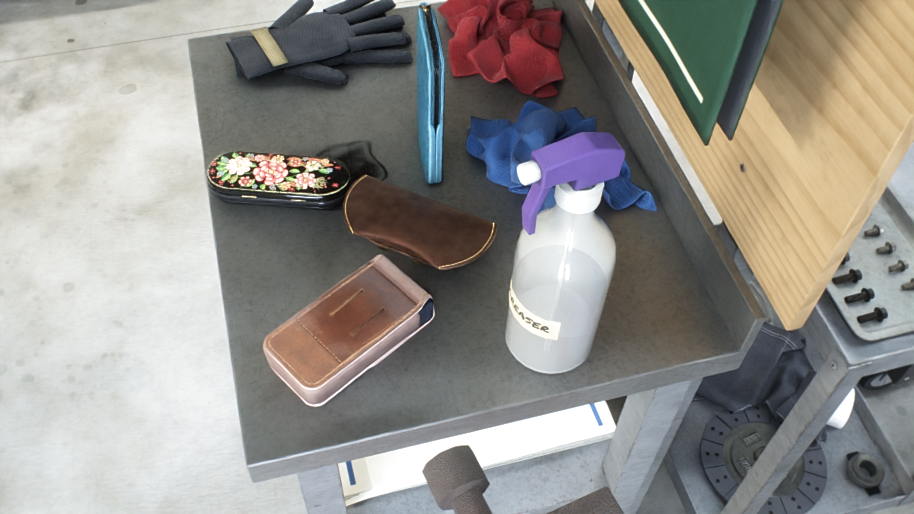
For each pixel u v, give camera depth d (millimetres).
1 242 2111
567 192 727
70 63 2503
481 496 368
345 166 1027
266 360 902
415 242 959
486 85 1162
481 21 1195
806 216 789
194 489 1755
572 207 736
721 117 713
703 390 1750
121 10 2653
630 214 1036
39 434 1814
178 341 1961
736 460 1665
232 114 1115
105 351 1939
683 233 1002
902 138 653
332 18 1190
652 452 1167
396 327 883
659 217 1035
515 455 1257
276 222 1012
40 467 1771
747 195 881
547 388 893
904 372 1762
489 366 906
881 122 667
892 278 1165
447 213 986
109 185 2230
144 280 2057
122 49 2545
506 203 1040
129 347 1947
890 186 1240
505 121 1108
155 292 2038
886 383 1920
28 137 2323
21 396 1865
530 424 1287
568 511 272
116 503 1732
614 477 1228
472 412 874
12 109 2384
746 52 659
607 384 901
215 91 1140
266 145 1084
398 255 989
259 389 882
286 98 1136
